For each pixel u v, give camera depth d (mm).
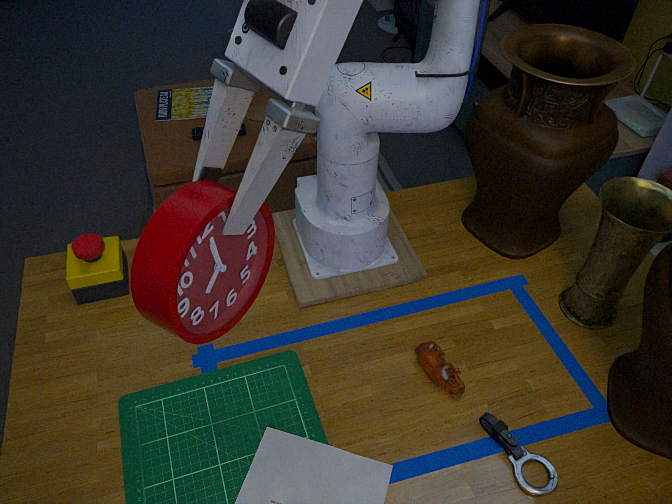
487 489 596
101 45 3201
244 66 399
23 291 778
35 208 2210
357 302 774
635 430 627
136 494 584
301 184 816
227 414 649
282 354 709
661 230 657
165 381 682
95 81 2914
